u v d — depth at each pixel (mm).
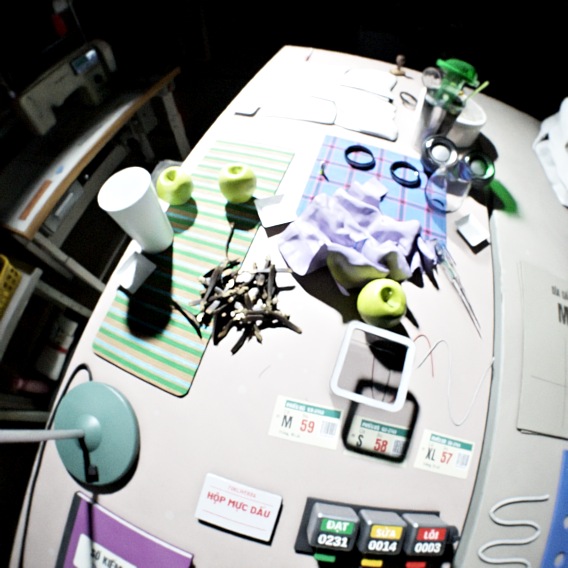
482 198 557
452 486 326
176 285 461
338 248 400
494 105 770
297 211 525
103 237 1572
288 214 521
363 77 735
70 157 831
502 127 704
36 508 292
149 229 420
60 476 323
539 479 311
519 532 276
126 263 467
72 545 265
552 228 529
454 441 355
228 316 443
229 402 389
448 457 345
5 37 2649
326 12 2927
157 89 1051
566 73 3290
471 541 283
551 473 312
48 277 1460
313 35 2976
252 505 317
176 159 1845
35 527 277
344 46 2802
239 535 307
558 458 321
